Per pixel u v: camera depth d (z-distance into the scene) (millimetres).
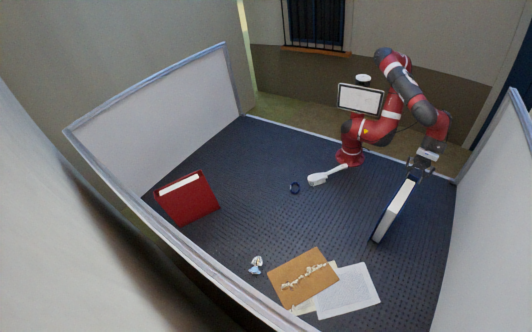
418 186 1283
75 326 189
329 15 2486
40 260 228
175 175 1622
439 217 1115
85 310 234
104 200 1415
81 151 752
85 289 281
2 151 334
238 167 1598
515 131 677
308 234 1179
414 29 2044
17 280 158
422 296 858
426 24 1931
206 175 1580
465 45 1809
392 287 914
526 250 422
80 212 615
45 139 960
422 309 820
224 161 1663
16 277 160
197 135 1762
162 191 1102
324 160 1546
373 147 2702
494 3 1375
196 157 1740
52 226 346
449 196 1196
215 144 1828
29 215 287
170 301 661
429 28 1939
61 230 373
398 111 1069
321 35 2740
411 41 2151
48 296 188
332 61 2933
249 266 1081
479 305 524
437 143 834
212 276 380
